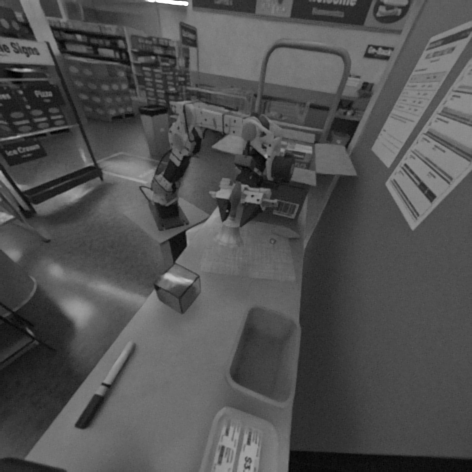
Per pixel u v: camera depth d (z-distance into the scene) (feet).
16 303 4.446
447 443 0.724
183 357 1.342
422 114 1.468
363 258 1.725
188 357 1.346
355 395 1.308
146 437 1.044
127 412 1.108
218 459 1.002
